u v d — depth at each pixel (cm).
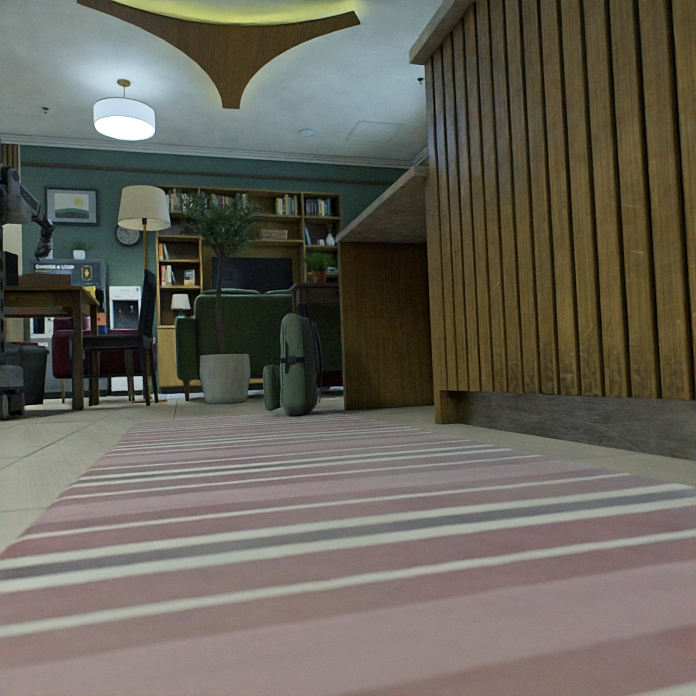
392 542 53.2
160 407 342.2
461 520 59.9
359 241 254.0
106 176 671.3
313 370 223.8
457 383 157.7
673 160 86.9
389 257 259.0
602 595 39.3
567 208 110.9
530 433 135.0
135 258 675.7
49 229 339.1
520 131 124.9
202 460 111.4
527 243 123.5
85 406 400.9
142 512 69.2
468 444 118.3
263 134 666.7
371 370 254.2
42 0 419.0
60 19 441.7
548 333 117.4
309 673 30.6
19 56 489.2
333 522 61.0
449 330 160.4
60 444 155.5
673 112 87.2
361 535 55.8
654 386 91.6
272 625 36.6
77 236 659.8
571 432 120.8
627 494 68.6
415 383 259.5
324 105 600.5
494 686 28.6
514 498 69.0
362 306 254.5
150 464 108.5
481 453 105.4
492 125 136.0
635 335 95.0
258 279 702.4
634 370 95.4
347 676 30.1
